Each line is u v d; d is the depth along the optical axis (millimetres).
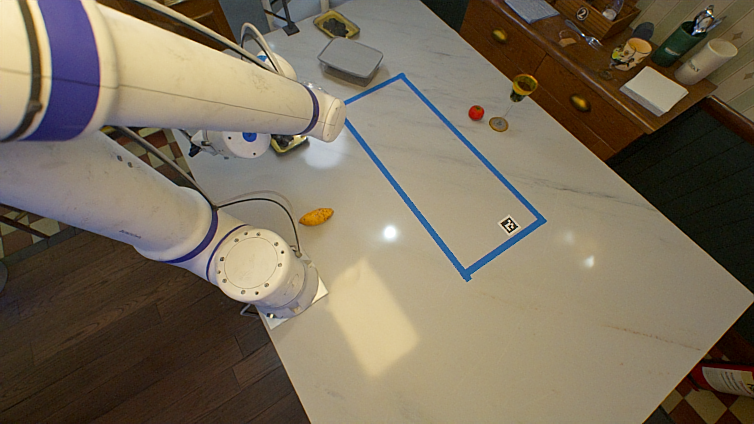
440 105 1155
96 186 360
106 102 211
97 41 194
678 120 1244
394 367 780
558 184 1018
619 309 852
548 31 1187
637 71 1103
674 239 943
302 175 1014
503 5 1250
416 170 1031
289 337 805
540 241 932
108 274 1660
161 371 1470
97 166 355
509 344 808
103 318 1565
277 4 2669
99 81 200
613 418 743
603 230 951
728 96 1085
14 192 304
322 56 1153
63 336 1526
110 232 429
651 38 1188
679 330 831
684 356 804
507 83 1210
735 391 1317
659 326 835
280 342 799
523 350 803
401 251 910
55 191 327
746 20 966
